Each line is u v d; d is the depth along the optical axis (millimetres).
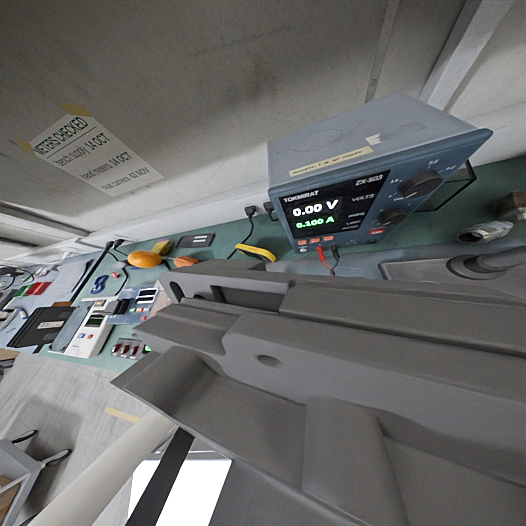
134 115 222
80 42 160
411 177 120
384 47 166
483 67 182
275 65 178
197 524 192
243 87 195
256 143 263
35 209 428
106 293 470
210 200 374
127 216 469
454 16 149
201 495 204
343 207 157
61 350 356
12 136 246
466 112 225
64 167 302
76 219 480
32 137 248
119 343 341
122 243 573
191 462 225
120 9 143
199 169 312
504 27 156
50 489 890
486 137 93
